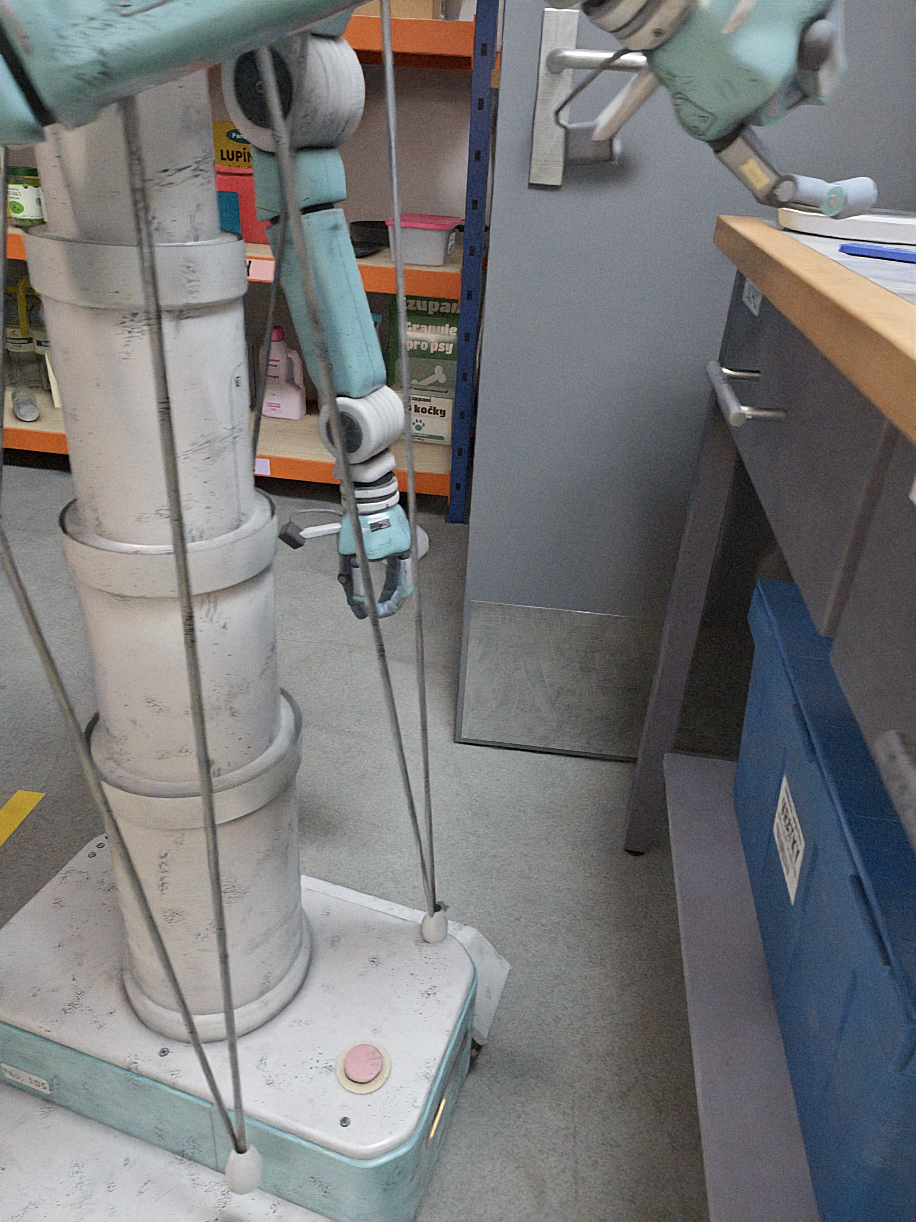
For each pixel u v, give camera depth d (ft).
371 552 2.938
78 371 1.707
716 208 3.614
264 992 2.587
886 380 1.231
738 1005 2.897
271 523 2.021
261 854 2.336
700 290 3.770
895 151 3.454
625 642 4.647
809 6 1.137
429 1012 2.680
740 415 2.128
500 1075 3.354
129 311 1.633
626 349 3.922
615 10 1.150
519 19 3.383
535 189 3.654
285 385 8.781
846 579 1.640
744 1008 2.889
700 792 3.827
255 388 9.281
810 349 2.022
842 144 3.461
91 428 1.759
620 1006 3.647
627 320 3.862
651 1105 3.288
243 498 1.960
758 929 3.180
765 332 2.532
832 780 2.354
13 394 8.542
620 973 3.789
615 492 4.252
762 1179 2.424
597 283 3.803
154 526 1.846
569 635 4.665
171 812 2.116
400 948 2.880
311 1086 2.459
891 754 0.956
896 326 1.303
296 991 2.699
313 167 2.473
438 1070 2.553
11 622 6.047
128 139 1.179
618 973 3.789
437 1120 2.613
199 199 1.656
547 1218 2.934
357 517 1.882
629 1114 3.253
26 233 1.714
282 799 2.345
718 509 3.467
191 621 1.517
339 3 1.030
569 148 1.447
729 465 3.376
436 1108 2.576
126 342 1.659
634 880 4.265
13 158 9.033
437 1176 3.027
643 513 4.289
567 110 3.493
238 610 2.002
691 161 3.544
